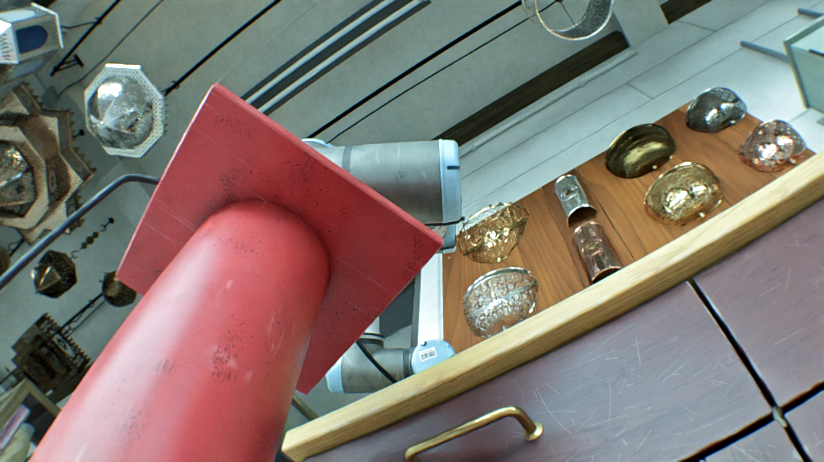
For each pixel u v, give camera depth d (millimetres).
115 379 226
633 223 1363
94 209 3132
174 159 401
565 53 2699
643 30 2496
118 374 229
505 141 2497
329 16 2627
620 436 351
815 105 1244
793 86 1416
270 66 2743
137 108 1959
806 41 1169
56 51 1913
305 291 370
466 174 2444
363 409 522
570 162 1924
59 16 2323
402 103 2835
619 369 403
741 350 346
